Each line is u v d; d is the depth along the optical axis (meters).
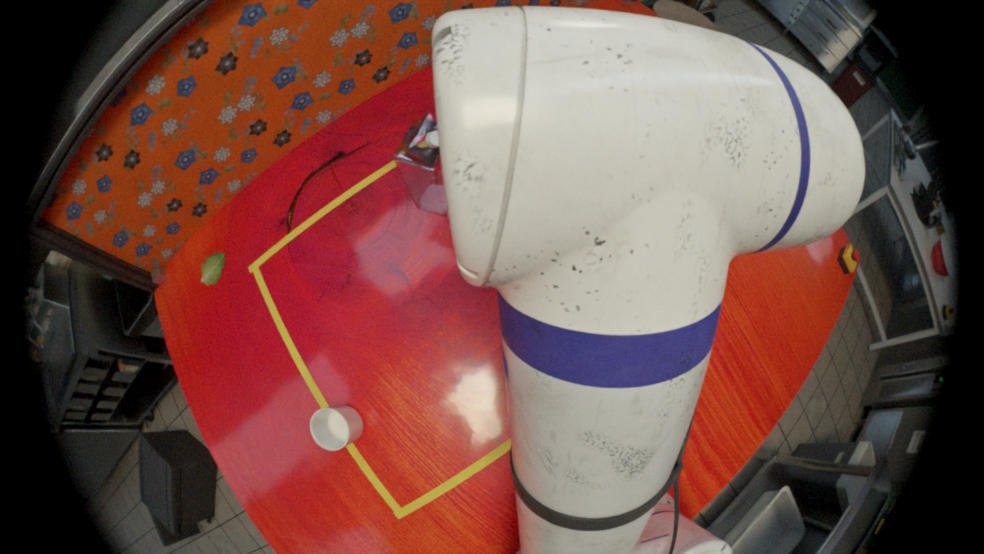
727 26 2.065
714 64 0.095
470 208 0.104
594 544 0.198
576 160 0.099
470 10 0.106
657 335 0.127
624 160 0.100
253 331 0.702
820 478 0.906
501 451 0.652
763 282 0.736
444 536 0.604
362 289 0.728
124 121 0.352
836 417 1.301
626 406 0.141
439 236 0.756
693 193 0.106
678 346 0.131
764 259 0.750
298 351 0.694
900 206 0.814
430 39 0.792
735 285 0.733
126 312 0.887
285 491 0.615
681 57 0.095
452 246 0.751
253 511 0.593
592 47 0.094
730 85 0.095
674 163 0.101
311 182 0.790
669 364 0.133
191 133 0.535
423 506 0.621
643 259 0.115
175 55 0.357
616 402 0.141
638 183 0.103
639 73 0.093
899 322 1.207
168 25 0.274
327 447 0.567
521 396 0.175
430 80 0.864
